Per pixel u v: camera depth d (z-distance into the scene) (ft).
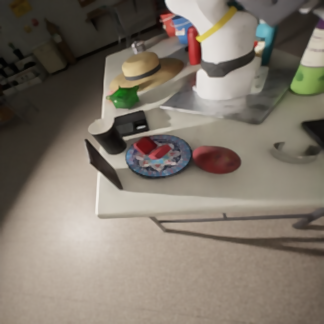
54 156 6.169
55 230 3.983
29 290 3.268
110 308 2.636
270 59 1.961
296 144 1.196
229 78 1.558
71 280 3.115
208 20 1.270
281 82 1.593
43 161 6.210
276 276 2.235
